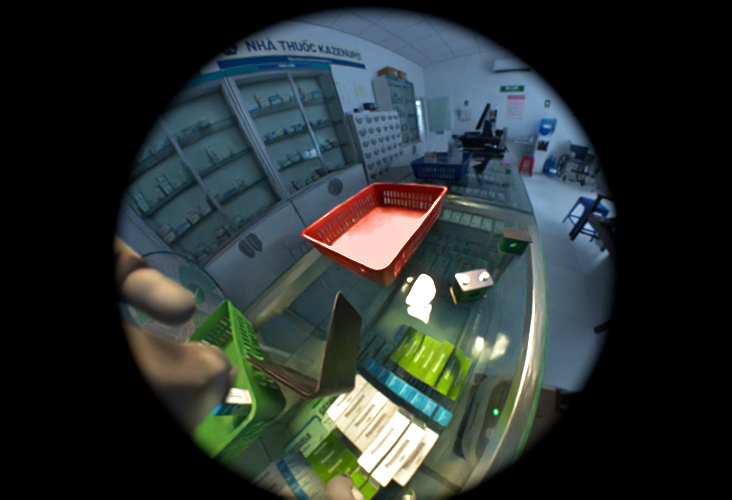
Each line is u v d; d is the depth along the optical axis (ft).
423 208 1.294
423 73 8.186
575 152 4.709
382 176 7.402
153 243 1.907
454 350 0.853
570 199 4.600
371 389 0.873
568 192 5.045
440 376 0.803
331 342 0.429
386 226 1.287
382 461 0.455
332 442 0.651
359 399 0.836
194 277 1.305
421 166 1.829
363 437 0.642
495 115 7.489
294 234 4.231
